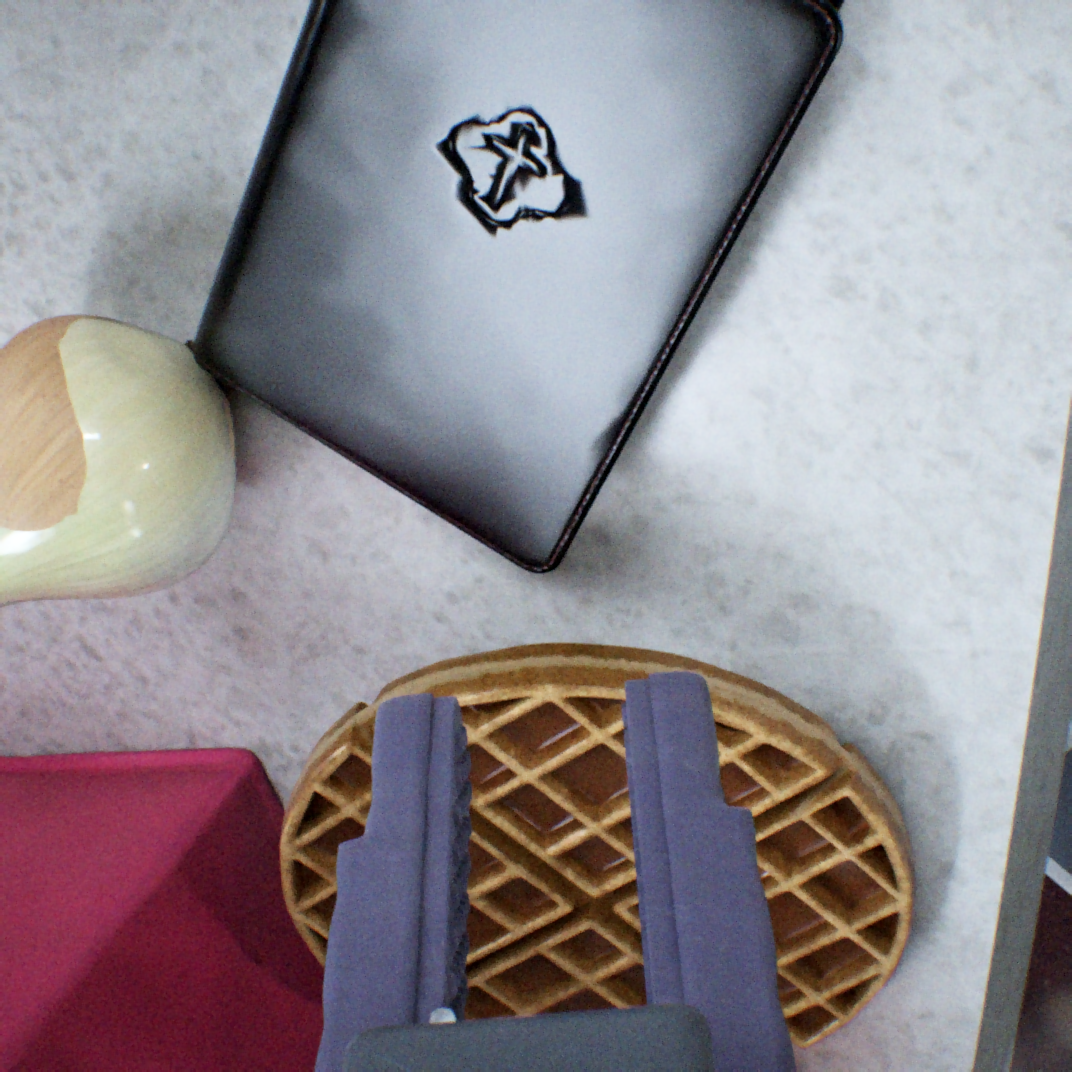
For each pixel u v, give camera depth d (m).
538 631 0.598
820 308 0.504
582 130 0.466
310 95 0.490
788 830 0.567
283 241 0.517
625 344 0.493
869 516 0.531
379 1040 0.180
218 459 0.561
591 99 0.461
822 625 0.556
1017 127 0.457
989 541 0.520
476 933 0.611
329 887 0.596
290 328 0.532
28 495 0.541
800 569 0.549
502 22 0.459
